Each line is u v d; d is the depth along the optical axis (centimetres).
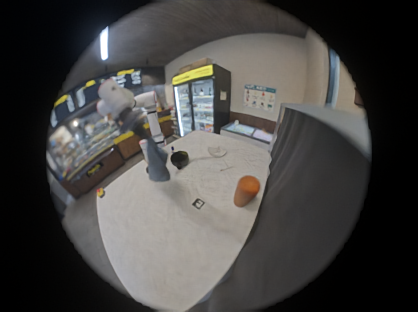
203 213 43.8
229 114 184.7
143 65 141.4
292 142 32.9
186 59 154.7
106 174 148.3
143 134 26.8
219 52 109.9
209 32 64.1
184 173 68.8
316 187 9.5
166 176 38.2
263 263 9.2
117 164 177.7
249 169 70.3
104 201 36.2
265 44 56.2
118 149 185.2
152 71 183.5
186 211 44.5
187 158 75.3
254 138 122.2
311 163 13.9
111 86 12.3
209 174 67.8
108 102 13.9
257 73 104.1
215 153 88.2
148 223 35.1
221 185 59.4
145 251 21.2
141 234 28.5
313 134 14.5
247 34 55.8
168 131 323.0
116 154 169.5
